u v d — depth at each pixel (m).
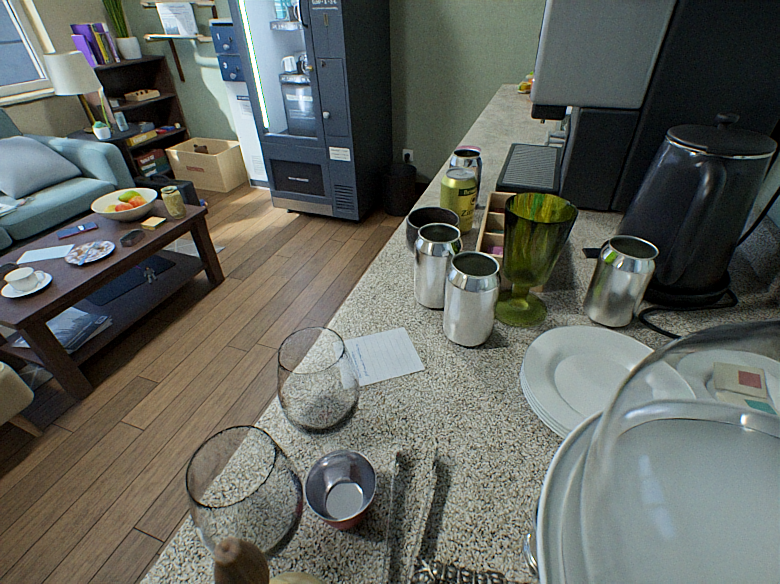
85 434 1.443
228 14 2.776
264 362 1.707
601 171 0.762
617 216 0.803
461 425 0.427
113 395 1.581
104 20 2.917
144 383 1.627
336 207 2.592
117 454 1.377
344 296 2.064
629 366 0.456
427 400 0.453
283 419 0.437
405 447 0.407
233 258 2.382
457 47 2.410
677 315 0.561
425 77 2.569
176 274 2.000
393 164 2.779
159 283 1.940
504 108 1.537
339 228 2.659
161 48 3.111
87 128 2.667
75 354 1.565
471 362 0.498
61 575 1.092
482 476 0.382
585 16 0.639
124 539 1.162
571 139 0.769
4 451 1.395
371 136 2.523
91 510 1.229
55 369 1.445
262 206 2.955
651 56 0.639
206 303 2.040
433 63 2.506
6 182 2.037
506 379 0.475
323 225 2.695
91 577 1.087
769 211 0.668
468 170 0.719
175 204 1.803
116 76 3.053
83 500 1.253
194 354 1.753
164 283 1.939
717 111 0.650
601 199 0.791
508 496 0.366
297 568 0.324
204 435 1.430
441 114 2.667
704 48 0.612
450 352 0.512
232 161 3.161
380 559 0.328
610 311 0.522
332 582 0.316
